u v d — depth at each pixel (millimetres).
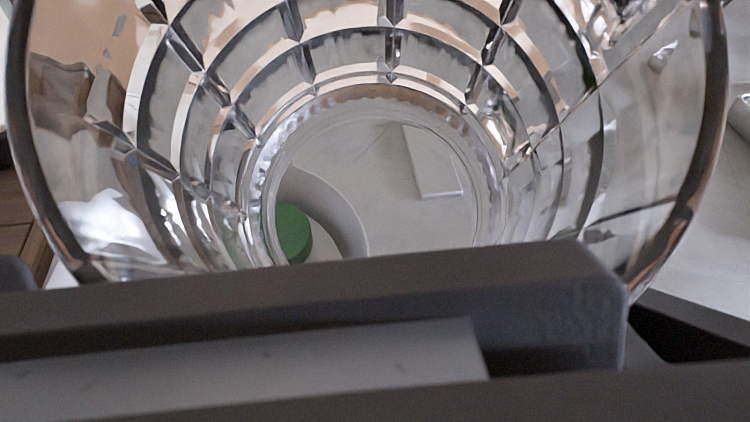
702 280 312
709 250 327
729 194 360
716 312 75
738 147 392
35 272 395
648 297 81
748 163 380
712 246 329
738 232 337
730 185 365
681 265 319
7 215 431
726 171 375
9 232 418
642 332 80
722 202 355
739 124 398
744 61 470
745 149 391
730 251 327
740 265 319
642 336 80
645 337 80
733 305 300
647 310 78
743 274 315
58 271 285
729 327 72
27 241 412
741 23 514
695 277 313
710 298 304
